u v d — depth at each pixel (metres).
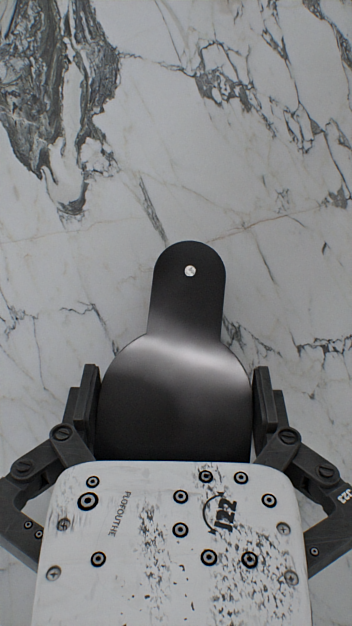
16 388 0.290
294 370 0.303
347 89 0.324
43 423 0.289
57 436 0.236
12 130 0.305
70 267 0.299
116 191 0.306
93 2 0.317
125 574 0.176
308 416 0.300
